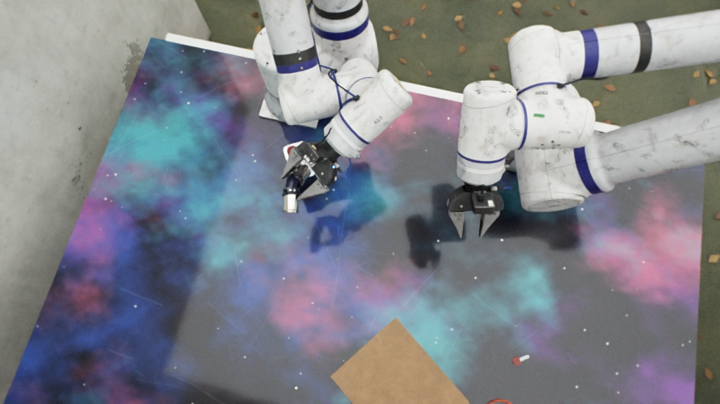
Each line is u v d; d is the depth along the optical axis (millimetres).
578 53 895
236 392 1296
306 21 991
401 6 2576
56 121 1561
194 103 1530
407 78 2459
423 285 1368
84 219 1431
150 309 1358
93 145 1778
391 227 1415
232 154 1482
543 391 1289
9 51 1321
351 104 992
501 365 1308
